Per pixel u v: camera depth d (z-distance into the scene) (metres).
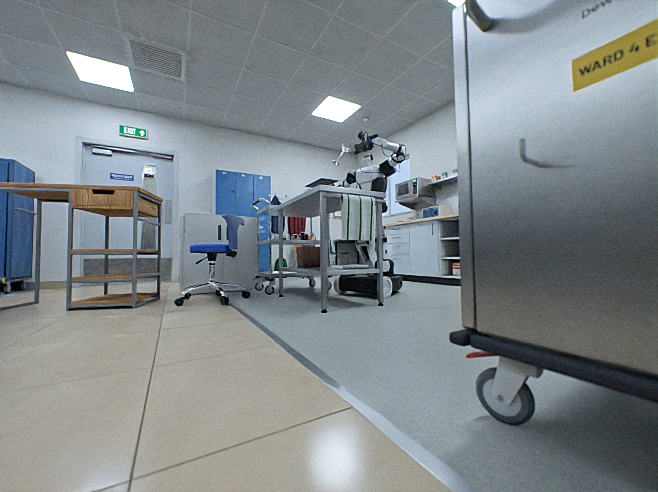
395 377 0.914
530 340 0.559
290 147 5.569
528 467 0.523
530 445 0.583
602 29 0.469
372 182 2.827
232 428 0.653
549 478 0.497
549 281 0.532
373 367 0.997
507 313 0.598
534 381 0.873
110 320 1.801
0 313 2.082
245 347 1.233
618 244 0.450
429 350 1.166
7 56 3.156
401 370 0.968
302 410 0.725
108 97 3.985
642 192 0.427
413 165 4.859
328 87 3.812
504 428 0.641
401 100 4.155
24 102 3.726
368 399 0.777
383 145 2.402
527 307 0.564
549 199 0.533
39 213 2.541
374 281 2.573
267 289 2.901
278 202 5.307
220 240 3.137
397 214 5.184
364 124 4.904
